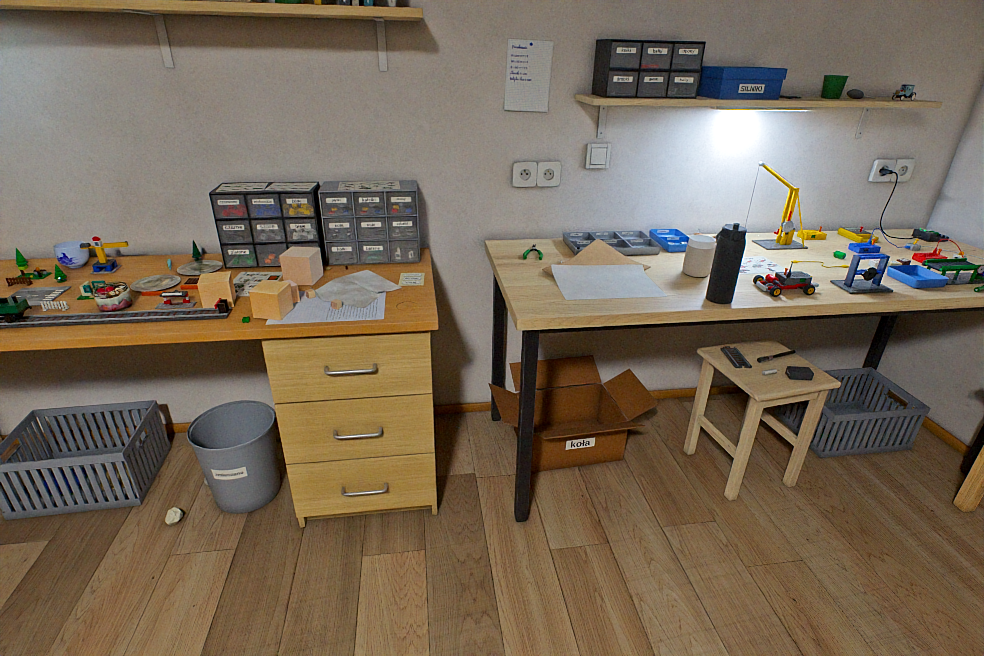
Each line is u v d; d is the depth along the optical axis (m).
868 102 1.778
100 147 1.691
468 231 1.984
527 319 1.421
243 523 1.770
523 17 1.699
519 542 1.724
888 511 1.872
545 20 1.712
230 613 1.491
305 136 1.762
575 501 1.885
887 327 2.358
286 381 1.490
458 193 1.917
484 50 1.725
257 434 1.925
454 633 1.452
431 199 1.912
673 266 1.783
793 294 1.595
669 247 1.896
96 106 1.640
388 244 1.783
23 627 1.443
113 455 1.727
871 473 2.041
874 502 1.909
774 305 1.522
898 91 1.822
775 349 1.943
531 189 1.948
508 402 2.036
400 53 1.695
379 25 1.648
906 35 1.896
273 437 1.798
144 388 2.077
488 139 1.849
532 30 1.719
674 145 1.952
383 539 1.724
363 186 1.742
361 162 1.823
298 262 1.605
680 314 1.483
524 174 1.917
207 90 1.664
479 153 1.865
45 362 1.974
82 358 1.988
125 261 1.781
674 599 1.555
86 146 1.684
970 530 1.804
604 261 1.787
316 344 1.453
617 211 2.033
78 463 1.718
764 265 1.806
